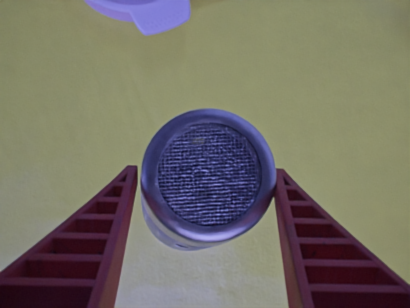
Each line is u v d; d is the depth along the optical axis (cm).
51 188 59.7
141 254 60.3
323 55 61.3
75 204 59.9
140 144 60.2
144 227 60.3
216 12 60.6
